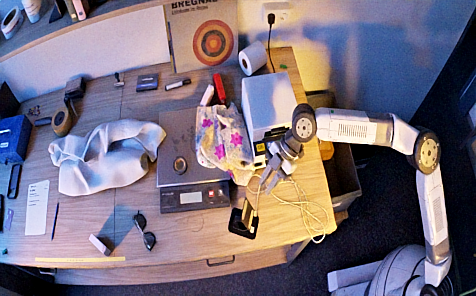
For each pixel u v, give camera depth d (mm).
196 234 1004
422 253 1146
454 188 2036
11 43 771
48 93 1267
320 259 1838
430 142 692
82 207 1025
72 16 762
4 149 1022
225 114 1148
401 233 1892
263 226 1021
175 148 1092
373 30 1360
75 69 1226
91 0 809
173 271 1586
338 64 1548
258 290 1758
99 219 1010
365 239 1886
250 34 1305
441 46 1485
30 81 1179
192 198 1030
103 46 1175
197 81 1284
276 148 869
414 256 1151
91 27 1077
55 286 1671
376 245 1864
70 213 1011
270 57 1321
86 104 1233
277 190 1078
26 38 773
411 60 1580
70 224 992
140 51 1256
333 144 1731
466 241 1817
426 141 695
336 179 1688
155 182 1082
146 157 1105
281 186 1085
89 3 797
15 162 1094
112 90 1265
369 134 758
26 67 1103
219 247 987
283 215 1038
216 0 1109
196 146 1091
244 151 1052
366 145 1893
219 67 1319
